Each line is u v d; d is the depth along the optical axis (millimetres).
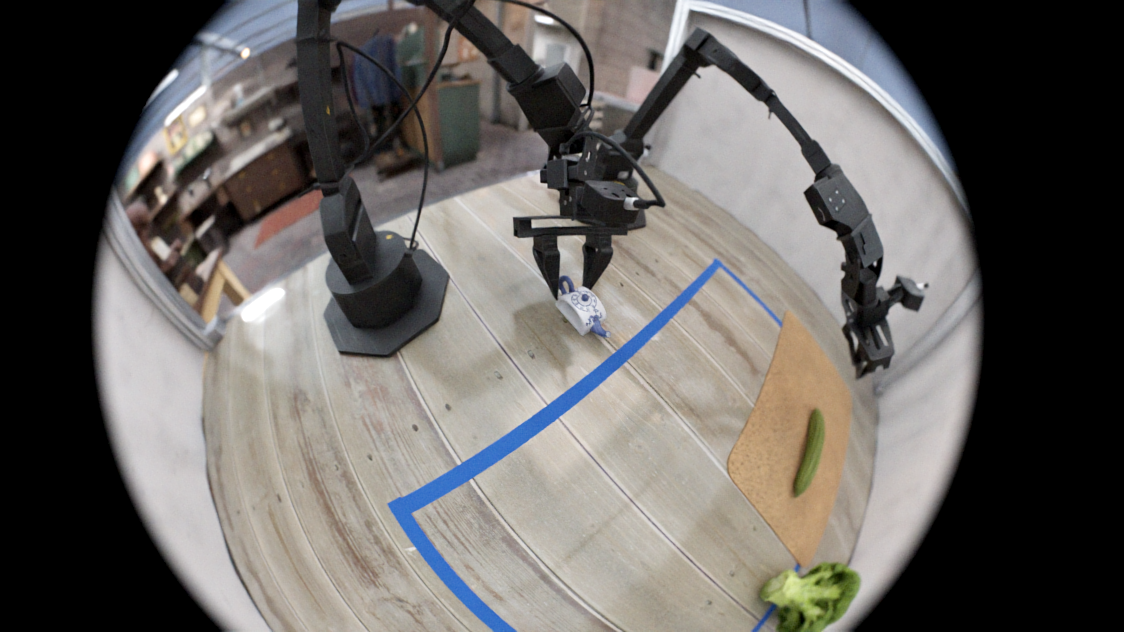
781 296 451
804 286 507
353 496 187
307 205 1780
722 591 128
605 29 1358
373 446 226
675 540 186
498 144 2681
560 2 2189
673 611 125
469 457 237
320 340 290
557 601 147
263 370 242
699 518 200
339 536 153
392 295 285
